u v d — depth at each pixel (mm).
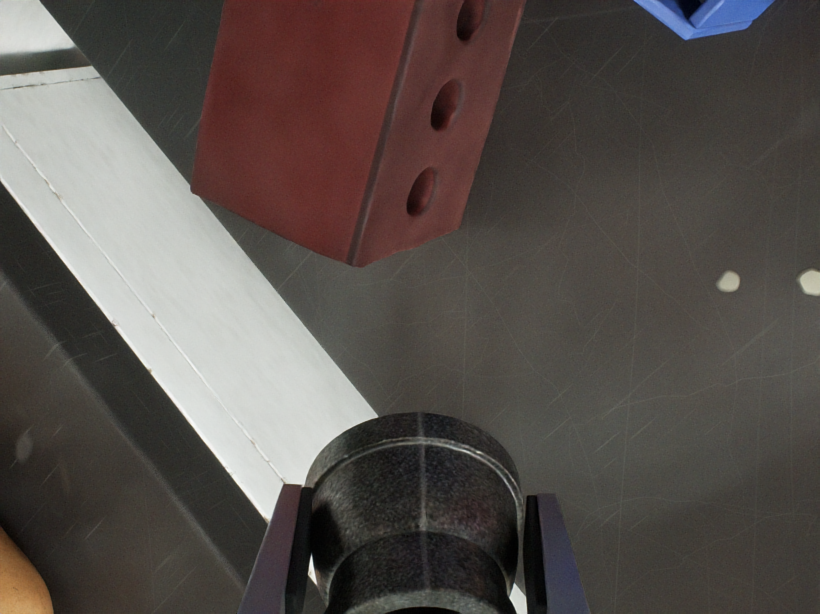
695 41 305
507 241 341
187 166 388
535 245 337
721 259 314
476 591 237
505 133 335
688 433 328
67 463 443
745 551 327
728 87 304
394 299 363
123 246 485
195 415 451
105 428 430
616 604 349
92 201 491
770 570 325
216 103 314
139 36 387
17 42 526
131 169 518
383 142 293
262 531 436
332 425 493
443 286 354
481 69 318
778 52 296
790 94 297
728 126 306
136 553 436
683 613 340
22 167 479
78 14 396
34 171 481
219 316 493
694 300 319
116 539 439
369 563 244
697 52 305
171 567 429
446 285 353
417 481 253
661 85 311
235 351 486
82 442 437
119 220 493
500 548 253
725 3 261
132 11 386
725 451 324
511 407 352
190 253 507
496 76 327
